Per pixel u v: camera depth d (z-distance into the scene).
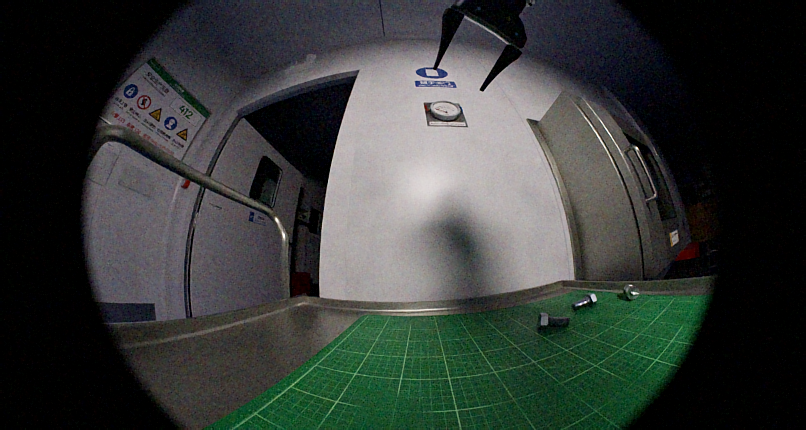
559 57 0.840
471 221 0.494
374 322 0.304
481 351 0.164
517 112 0.635
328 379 0.111
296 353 0.152
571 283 0.346
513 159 0.553
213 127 0.864
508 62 0.174
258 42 0.714
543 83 0.757
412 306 0.395
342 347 0.188
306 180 2.850
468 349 0.176
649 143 0.255
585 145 0.359
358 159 0.581
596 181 0.344
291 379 0.096
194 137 0.727
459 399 0.084
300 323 0.258
